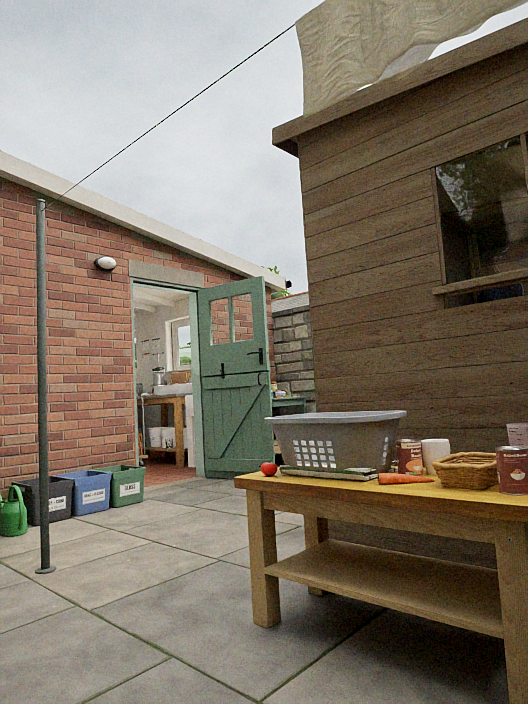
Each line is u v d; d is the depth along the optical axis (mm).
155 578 2109
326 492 1410
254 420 4501
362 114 2183
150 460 6560
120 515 3368
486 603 1238
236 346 4636
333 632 1537
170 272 4718
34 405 3630
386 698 1185
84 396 3931
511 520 1065
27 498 3231
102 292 4156
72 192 3941
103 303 4152
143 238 4539
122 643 1544
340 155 2259
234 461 4578
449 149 1902
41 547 2283
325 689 1238
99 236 4194
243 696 1237
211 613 1729
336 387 2233
